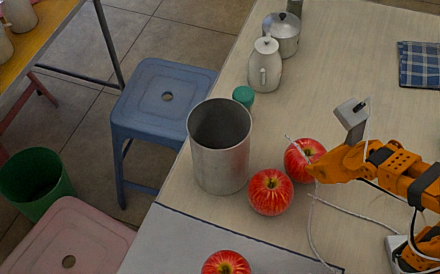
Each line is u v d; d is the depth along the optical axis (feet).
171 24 7.017
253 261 2.399
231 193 2.624
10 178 4.927
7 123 5.373
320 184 2.645
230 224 2.529
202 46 6.708
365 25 3.391
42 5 3.706
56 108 6.157
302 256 2.402
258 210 2.434
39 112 6.131
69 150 5.750
